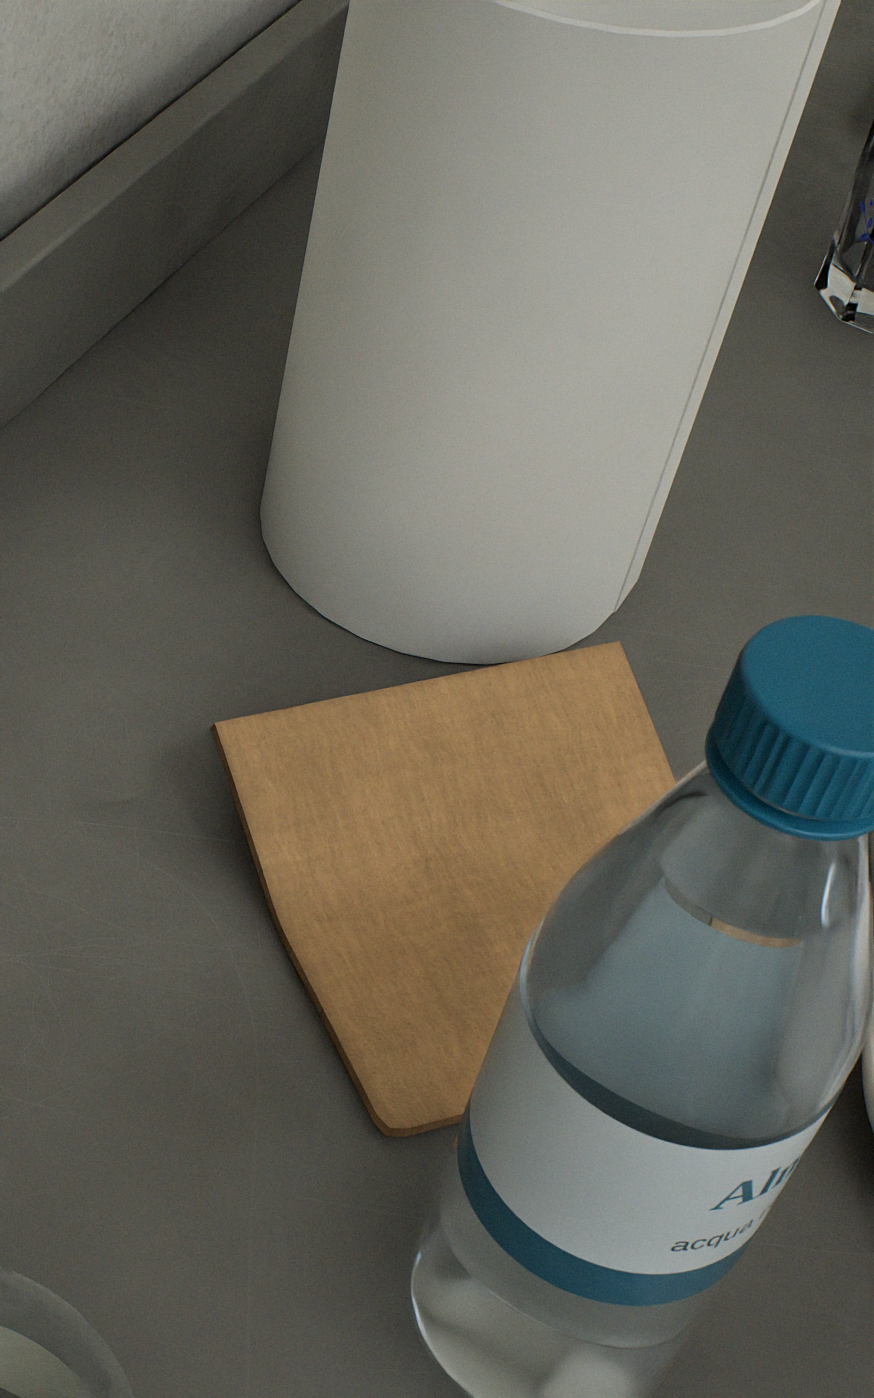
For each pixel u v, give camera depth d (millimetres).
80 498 690
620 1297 428
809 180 848
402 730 596
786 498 709
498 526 605
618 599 660
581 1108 395
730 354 763
